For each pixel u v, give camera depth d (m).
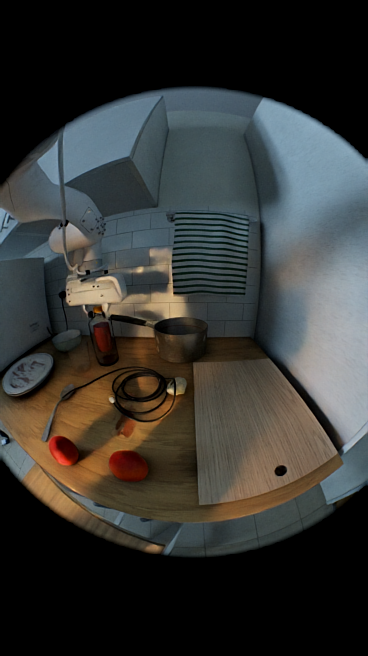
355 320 0.150
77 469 0.088
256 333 0.617
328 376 0.208
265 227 0.452
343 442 0.098
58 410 0.192
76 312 0.575
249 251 0.522
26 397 0.168
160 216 0.469
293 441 0.151
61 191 0.061
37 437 0.094
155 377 0.371
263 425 0.202
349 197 0.076
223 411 0.246
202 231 0.436
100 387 0.305
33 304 0.401
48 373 0.272
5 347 0.212
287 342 0.386
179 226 0.429
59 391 0.247
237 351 0.511
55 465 0.067
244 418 0.225
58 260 0.484
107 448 0.155
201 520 0.050
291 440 0.154
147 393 0.311
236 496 0.082
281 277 0.407
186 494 0.098
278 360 0.429
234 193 0.445
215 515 0.058
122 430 0.202
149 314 0.592
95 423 0.200
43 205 0.076
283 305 0.408
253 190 0.435
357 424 0.088
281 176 0.244
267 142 0.182
